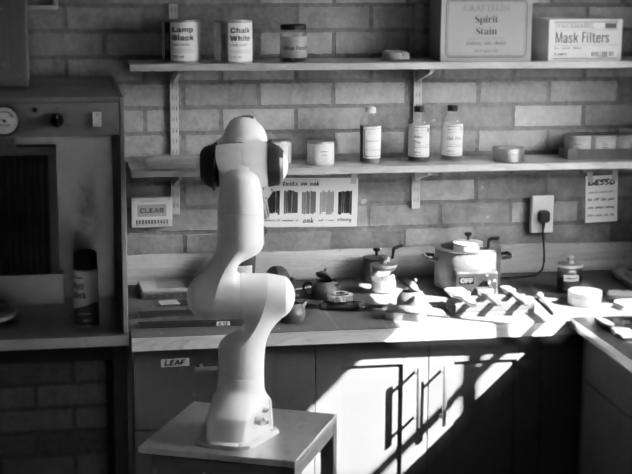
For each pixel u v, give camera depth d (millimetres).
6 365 4613
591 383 4173
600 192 4838
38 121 3897
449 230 4776
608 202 4849
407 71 4656
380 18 4611
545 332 4207
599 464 4130
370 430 4223
